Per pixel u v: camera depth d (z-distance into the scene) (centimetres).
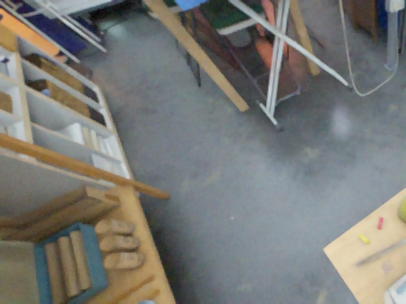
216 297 98.1
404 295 20.2
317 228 111.4
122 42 176.4
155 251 88.1
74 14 166.1
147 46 174.2
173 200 118.0
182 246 107.7
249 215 114.4
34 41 150.2
